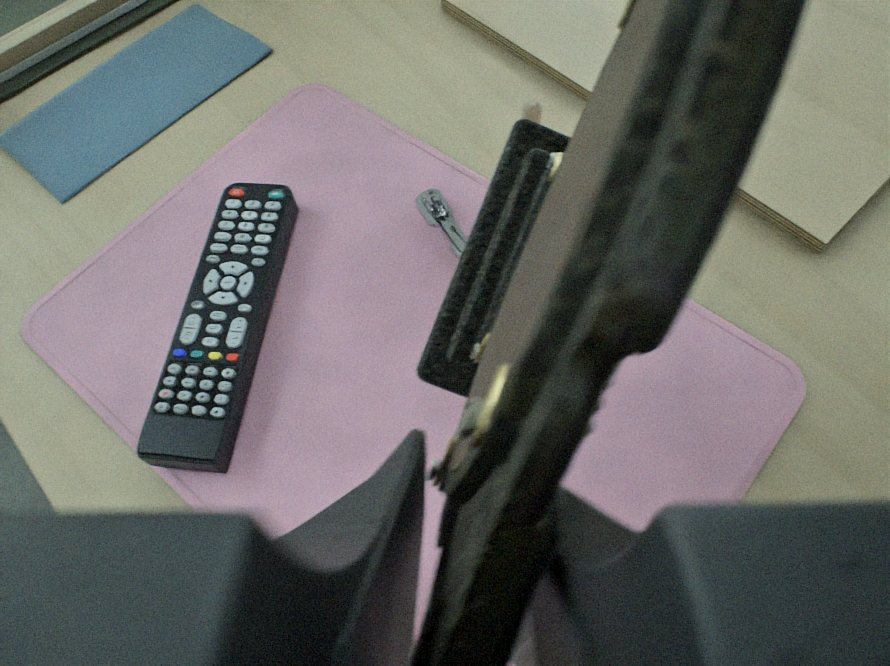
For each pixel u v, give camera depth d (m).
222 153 0.484
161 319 0.422
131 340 0.416
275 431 0.382
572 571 0.067
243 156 0.482
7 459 1.352
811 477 0.354
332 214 0.452
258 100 0.510
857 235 0.422
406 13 0.547
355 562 0.071
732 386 0.378
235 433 0.374
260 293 0.401
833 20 0.496
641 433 0.369
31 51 0.531
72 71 0.539
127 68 0.531
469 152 0.473
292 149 0.482
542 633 0.083
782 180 0.430
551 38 0.505
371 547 0.081
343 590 0.065
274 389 0.394
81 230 0.462
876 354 0.384
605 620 0.054
